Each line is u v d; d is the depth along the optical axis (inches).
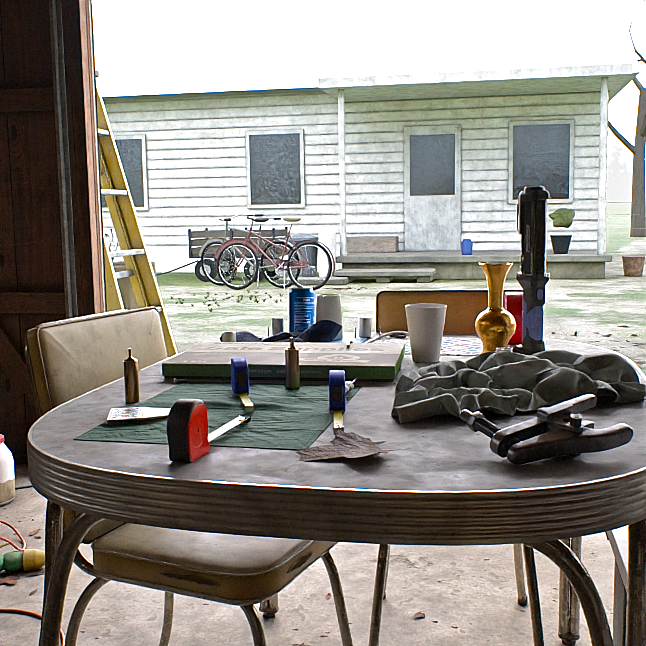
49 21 141.30
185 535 65.16
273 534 39.15
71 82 138.16
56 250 146.19
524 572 100.99
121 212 171.07
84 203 140.34
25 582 100.61
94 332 69.58
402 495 37.74
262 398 56.77
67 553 45.87
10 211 146.97
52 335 65.46
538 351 65.49
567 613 83.86
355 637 86.32
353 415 52.09
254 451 44.63
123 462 43.06
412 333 69.53
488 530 37.76
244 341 79.30
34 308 146.37
